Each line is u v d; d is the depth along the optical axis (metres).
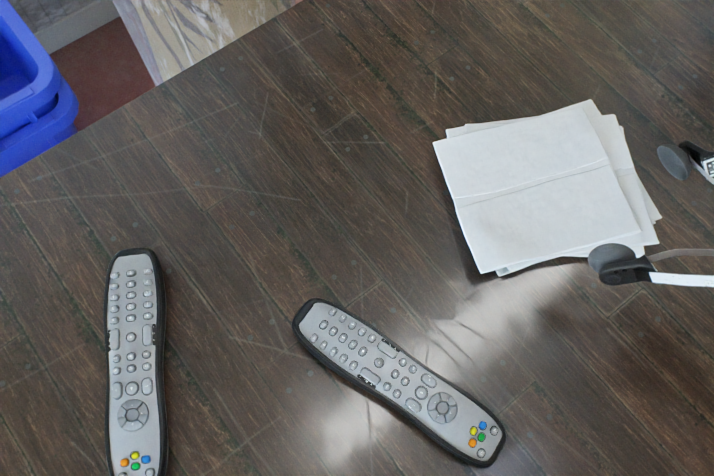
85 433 0.583
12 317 0.620
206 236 0.658
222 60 0.739
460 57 0.752
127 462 0.548
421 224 0.671
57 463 0.573
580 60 0.756
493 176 0.668
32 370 0.602
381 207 0.677
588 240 0.646
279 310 0.631
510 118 0.724
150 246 0.652
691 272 0.662
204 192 0.676
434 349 0.622
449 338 0.627
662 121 0.729
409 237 0.665
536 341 0.629
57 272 0.638
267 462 0.579
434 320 0.633
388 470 0.580
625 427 0.602
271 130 0.707
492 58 0.753
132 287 0.600
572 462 0.588
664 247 0.671
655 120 0.729
